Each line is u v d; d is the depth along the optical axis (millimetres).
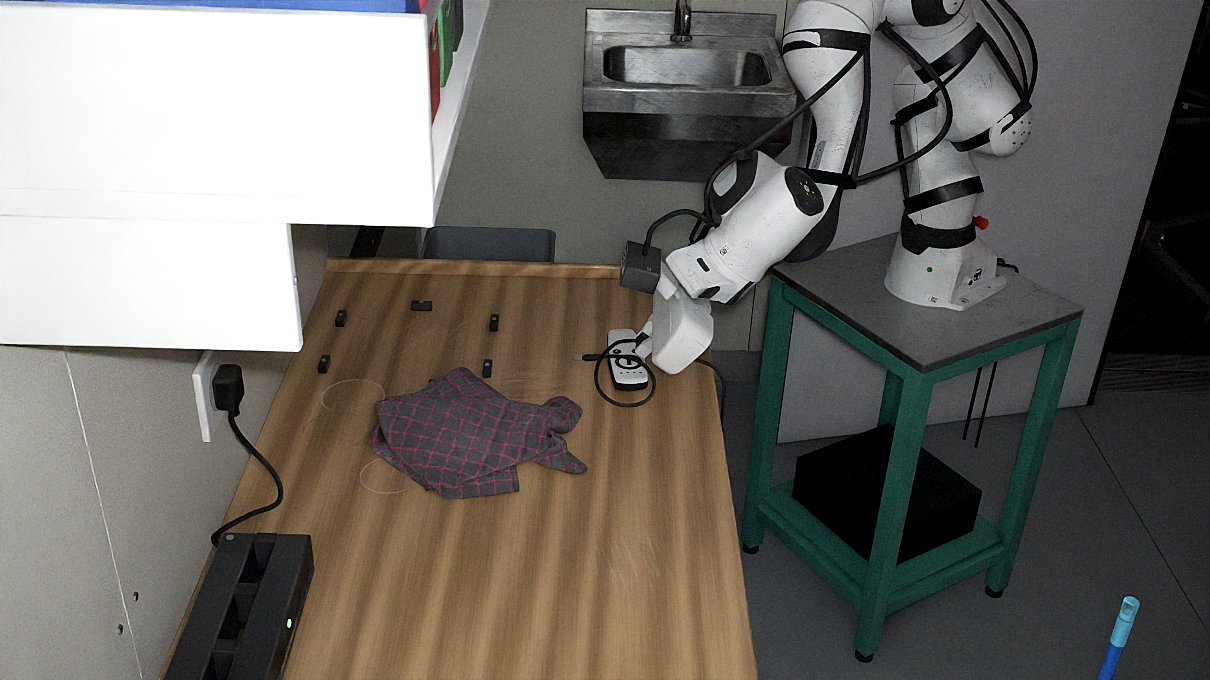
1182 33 2508
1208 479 2779
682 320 1504
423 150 723
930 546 2298
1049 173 2609
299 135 718
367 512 1374
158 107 709
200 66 696
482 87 2671
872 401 2823
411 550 1321
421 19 683
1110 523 2631
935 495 2291
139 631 1116
